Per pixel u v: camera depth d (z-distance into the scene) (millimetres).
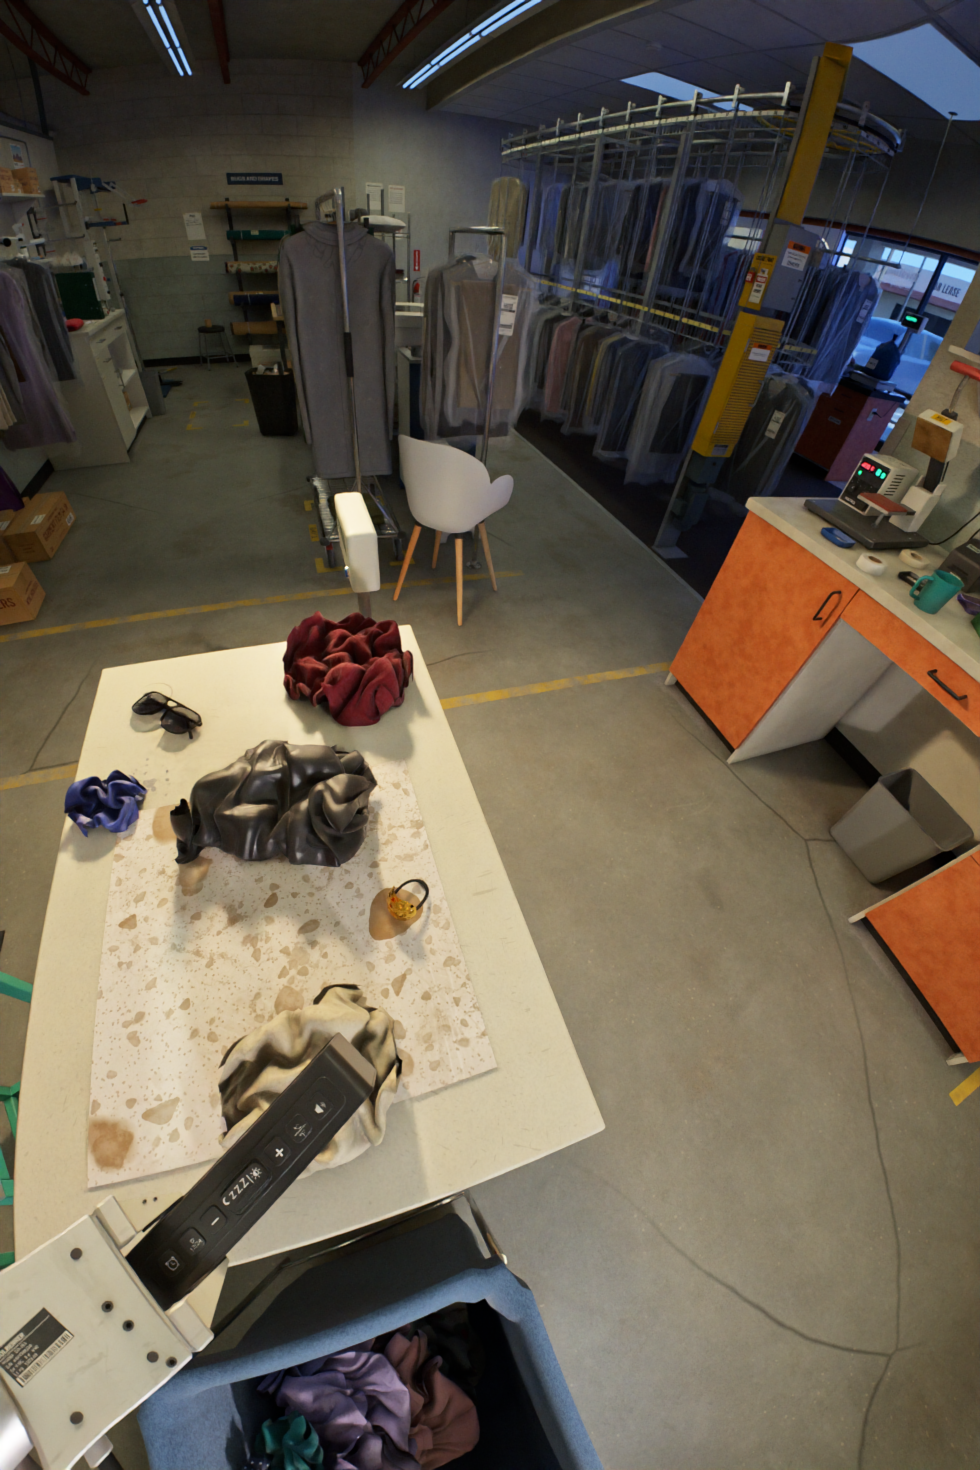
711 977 1376
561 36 2368
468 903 585
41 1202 353
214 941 526
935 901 1217
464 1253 629
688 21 1831
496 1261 483
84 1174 374
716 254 3194
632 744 1973
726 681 1853
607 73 2938
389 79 4274
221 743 715
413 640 912
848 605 1328
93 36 2625
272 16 2782
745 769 1932
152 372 4226
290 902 564
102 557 2611
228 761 694
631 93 3308
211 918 542
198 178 4505
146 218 4623
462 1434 513
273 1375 522
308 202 5011
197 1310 214
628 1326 853
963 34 1300
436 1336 651
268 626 2293
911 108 1974
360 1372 516
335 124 4494
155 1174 384
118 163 4129
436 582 2660
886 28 1373
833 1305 854
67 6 2188
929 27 1305
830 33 1531
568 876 1563
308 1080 290
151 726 725
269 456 3755
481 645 2321
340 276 1714
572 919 1468
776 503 1543
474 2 2587
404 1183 402
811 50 1754
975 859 1103
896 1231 950
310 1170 384
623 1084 1181
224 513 3043
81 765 666
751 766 1946
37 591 2269
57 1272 187
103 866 572
